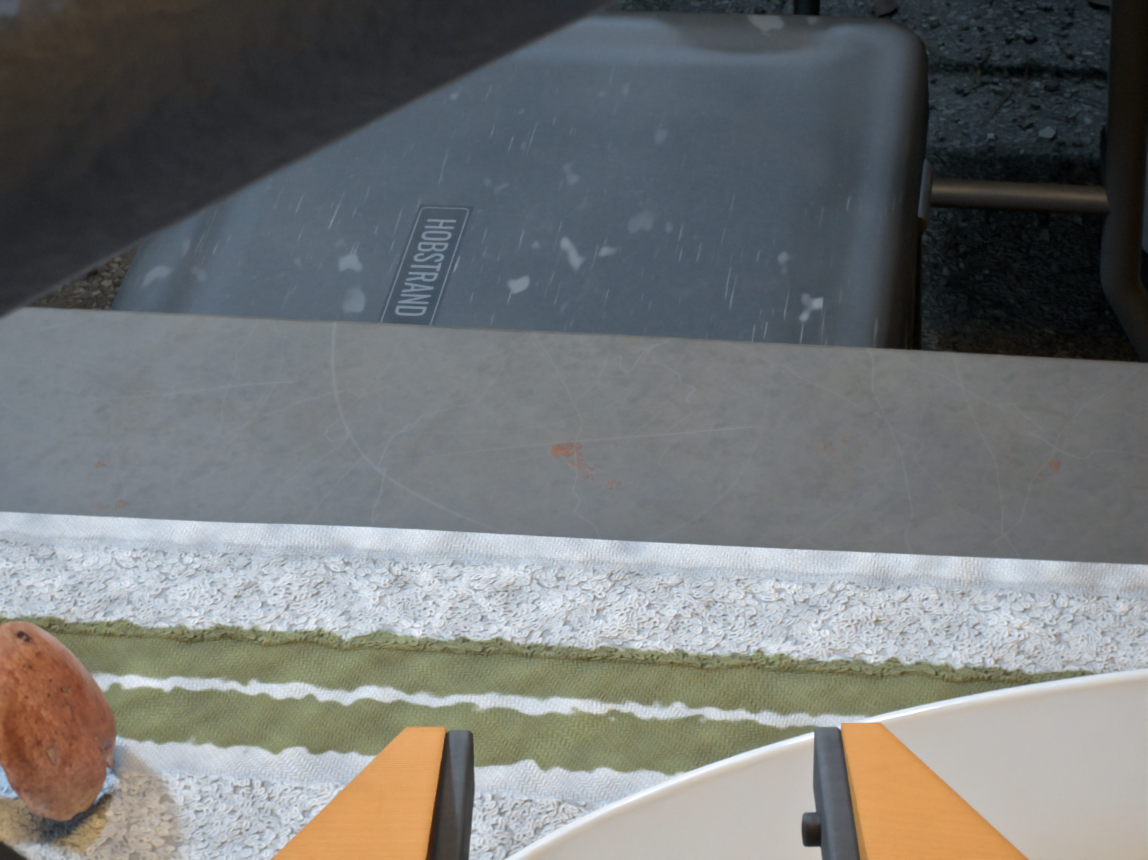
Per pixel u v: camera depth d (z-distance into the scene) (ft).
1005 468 1.977
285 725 1.800
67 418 2.092
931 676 1.796
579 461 2.013
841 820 0.650
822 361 2.086
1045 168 7.840
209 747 1.788
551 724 1.786
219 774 1.769
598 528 1.955
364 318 4.149
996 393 2.043
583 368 2.098
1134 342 5.793
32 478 2.039
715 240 4.246
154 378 2.124
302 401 2.089
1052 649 1.810
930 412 2.031
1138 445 1.987
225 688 1.830
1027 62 8.265
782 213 4.291
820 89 4.562
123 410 2.095
